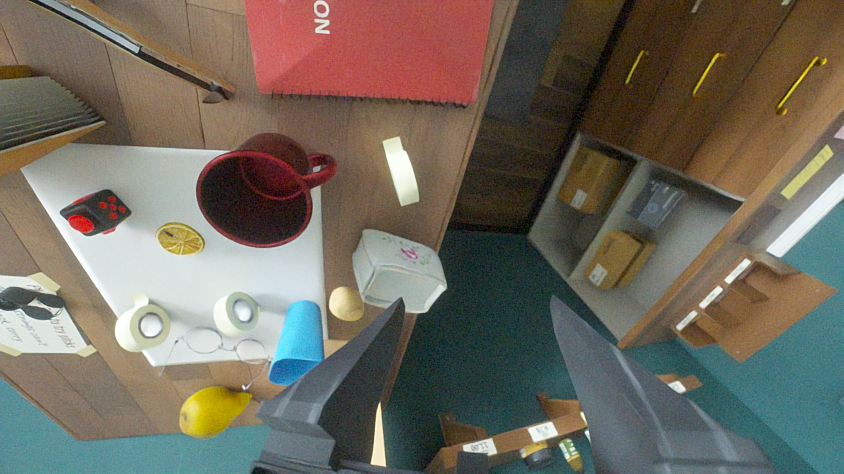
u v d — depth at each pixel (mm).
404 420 637
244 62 216
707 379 968
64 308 292
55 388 358
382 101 263
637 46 1023
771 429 824
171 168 245
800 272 790
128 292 303
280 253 328
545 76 1235
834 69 557
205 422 384
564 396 787
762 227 742
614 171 1254
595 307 1180
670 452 61
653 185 1063
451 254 1317
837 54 553
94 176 230
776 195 674
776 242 847
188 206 268
